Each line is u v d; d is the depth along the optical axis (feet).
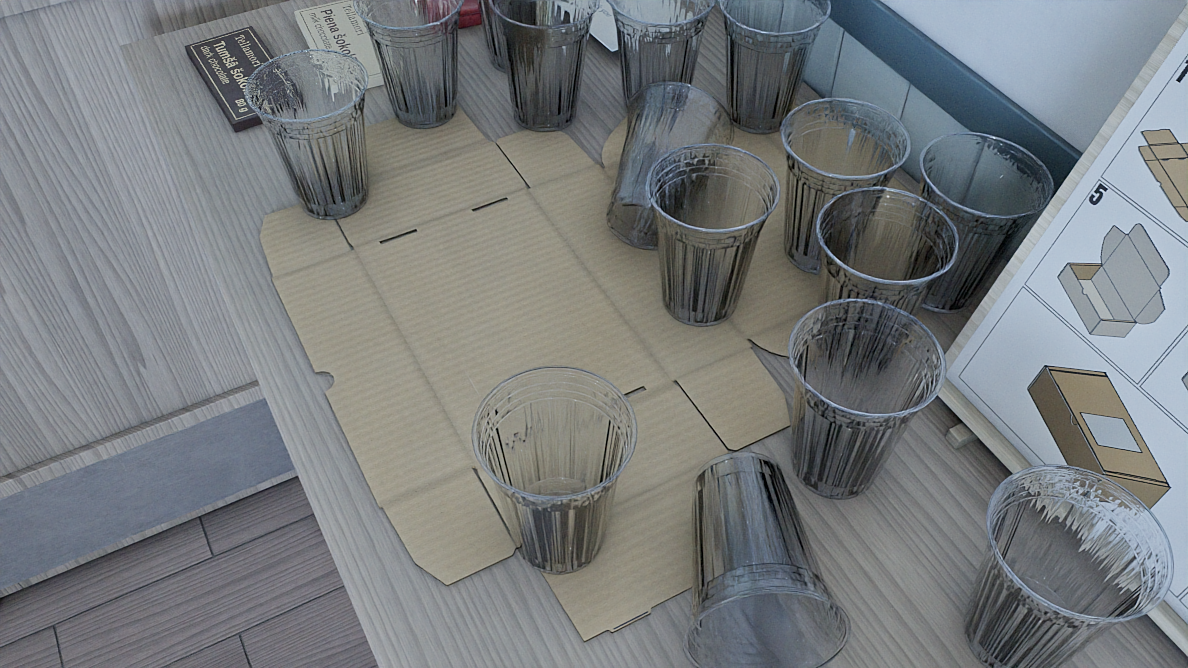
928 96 2.972
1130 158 2.121
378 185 3.116
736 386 2.615
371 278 2.865
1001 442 2.413
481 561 2.295
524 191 3.098
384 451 2.487
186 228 4.513
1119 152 2.138
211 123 3.328
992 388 2.447
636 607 2.224
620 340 2.715
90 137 4.026
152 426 5.145
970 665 2.149
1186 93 2.018
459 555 2.305
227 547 5.667
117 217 4.316
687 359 2.673
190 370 5.069
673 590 2.249
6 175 3.967
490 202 3.067
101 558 5.624
